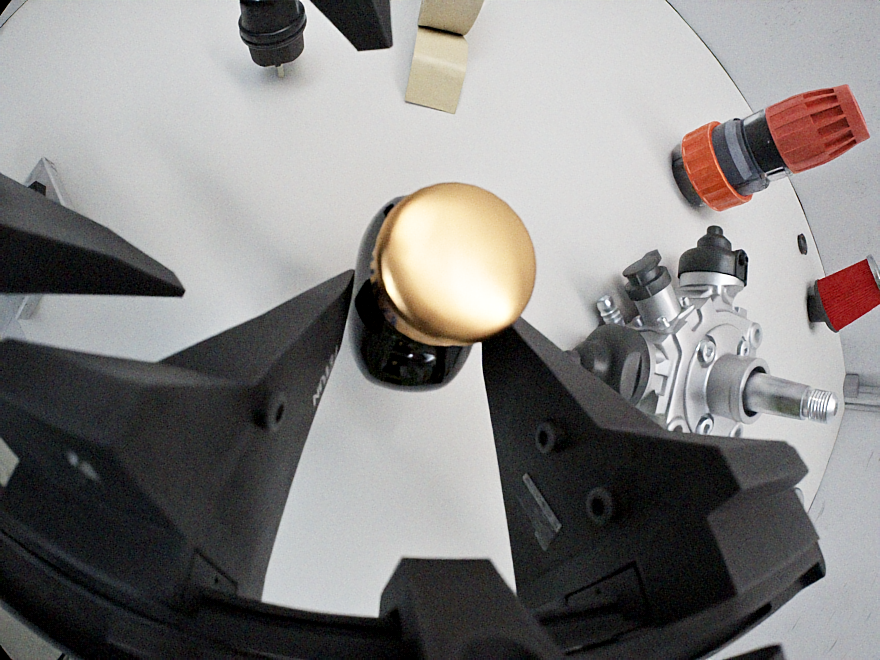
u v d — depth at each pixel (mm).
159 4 144
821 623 210
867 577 186
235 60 169
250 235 176
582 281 229
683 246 260
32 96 111
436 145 204
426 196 59
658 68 270
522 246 64
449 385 204
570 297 226
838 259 347
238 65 170
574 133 232
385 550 192
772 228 318
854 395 402
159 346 160
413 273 58
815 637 200
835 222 319
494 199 63
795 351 332
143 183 156
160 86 154
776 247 319
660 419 178
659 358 175
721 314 177
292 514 179
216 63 165
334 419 187
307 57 182
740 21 241
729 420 182
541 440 61
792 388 122
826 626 197
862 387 396
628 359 167
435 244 59
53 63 114
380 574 191
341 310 79
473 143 211
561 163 228
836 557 271
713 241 194
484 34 216
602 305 214
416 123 201
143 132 153
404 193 199
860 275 250
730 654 308
